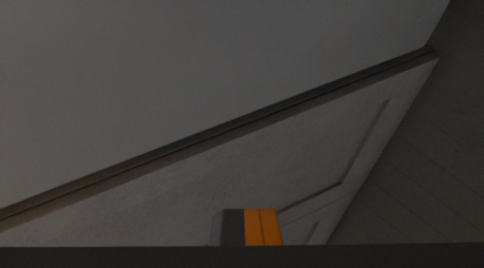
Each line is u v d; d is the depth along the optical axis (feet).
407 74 3.863
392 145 4.639
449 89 4.066
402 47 3.671
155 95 2.721
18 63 2.150
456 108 4.099
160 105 2.796
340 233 5.548
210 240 0.442
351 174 4.672
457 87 4.017
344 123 3.973
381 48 3.536
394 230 5.056
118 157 2.924
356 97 3.711
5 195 2.668
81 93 2.448
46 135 2.522
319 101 3.550
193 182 3.463
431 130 4.326
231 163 3.474
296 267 0.281
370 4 3.116
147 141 2.956
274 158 3.798
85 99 2.488
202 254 0.294
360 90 3.669
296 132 3.625
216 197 3.768
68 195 2.937
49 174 2.729
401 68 3.826
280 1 2.698
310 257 0.291
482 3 3.622
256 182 3.919
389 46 3.571
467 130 4.121
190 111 2.964
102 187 2.991
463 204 4.439
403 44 3.649
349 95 3.639
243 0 2.558
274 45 2.929
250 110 3.262
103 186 2.995
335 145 4.162
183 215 3.708
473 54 3.824
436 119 4.252
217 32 2.625
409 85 4.009
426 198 4.655
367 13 3.166
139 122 2.806
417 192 4.689
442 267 0.279
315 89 3.603
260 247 0.302
